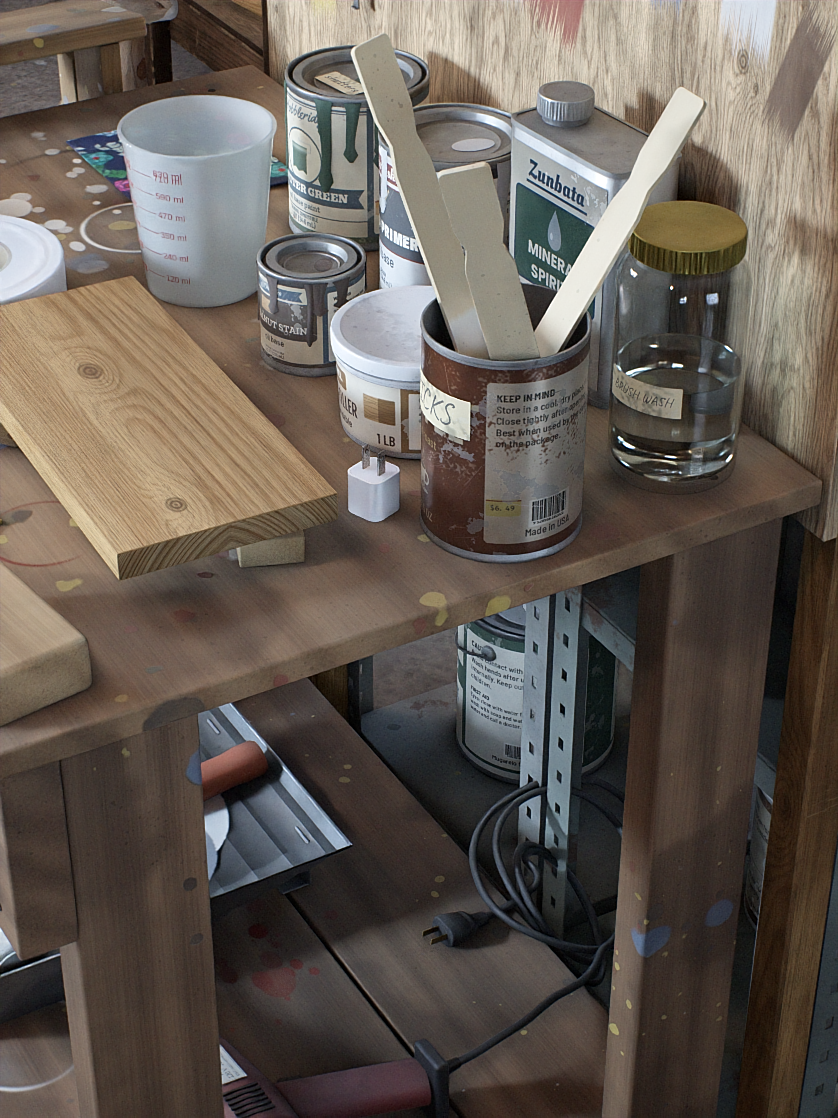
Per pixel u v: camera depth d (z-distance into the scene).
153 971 1.413
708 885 1.663
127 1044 1.433
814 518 1.509
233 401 1.442
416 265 1.636
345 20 1.895
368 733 2.467
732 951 1.720
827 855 1.687
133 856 1.356
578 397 1.359
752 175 1.462
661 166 1.346
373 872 2.075
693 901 1.664
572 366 1.340
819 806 1.651
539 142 1.510
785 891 1.698
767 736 1.789
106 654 1.316
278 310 1.564
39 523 1.430
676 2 1.478
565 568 1.395
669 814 1.599
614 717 2.425
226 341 1.628
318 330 1.566
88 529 1.338
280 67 2.030
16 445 1.504
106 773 1.313
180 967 1.423
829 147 1.386
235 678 1.301
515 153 1.538
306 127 1.707
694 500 1.457
